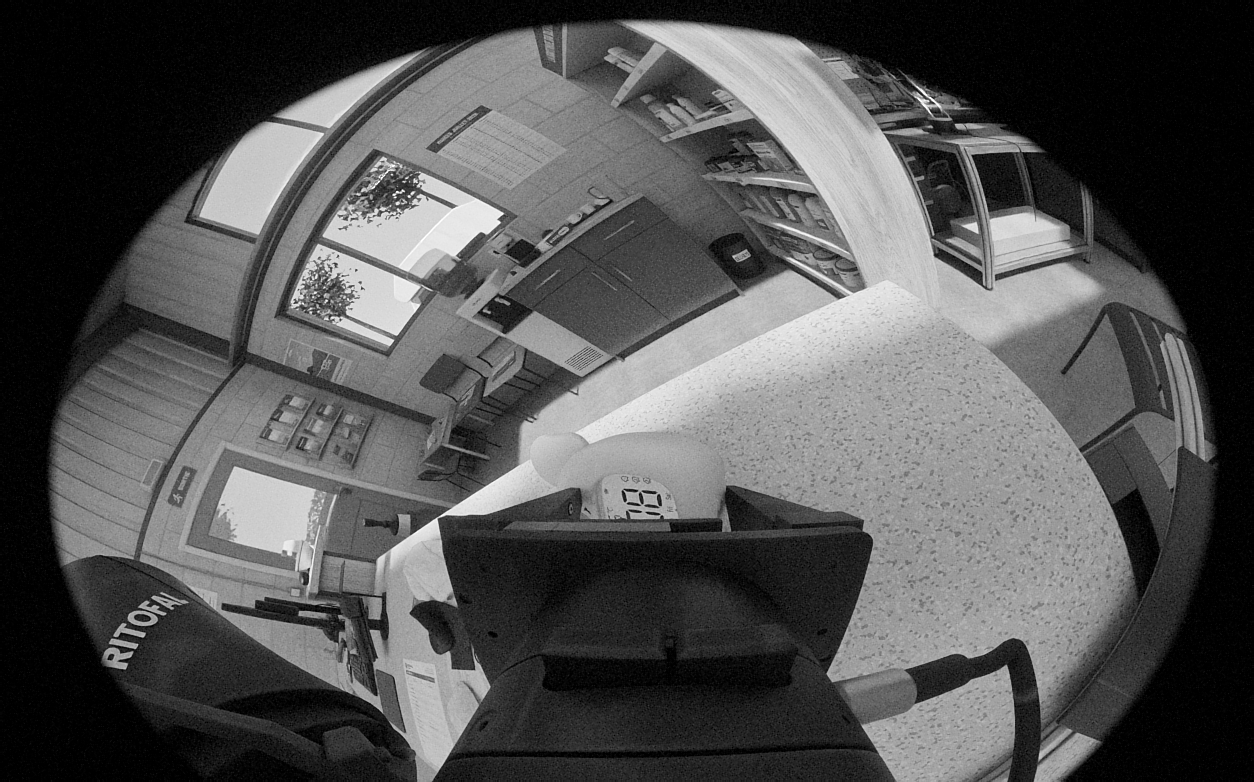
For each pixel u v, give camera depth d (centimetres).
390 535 214.4
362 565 79.6
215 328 110.3
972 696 7.8
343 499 196.8
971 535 12.2
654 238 118.1
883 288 19.4
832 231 76.3
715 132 67.5
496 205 117.4
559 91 43.1
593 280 138.9
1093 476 7.4
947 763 5.7
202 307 86.2
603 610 5.1
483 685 31.4
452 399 262.0
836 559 7.0
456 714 32.7
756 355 25.7
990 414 12.9
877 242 62.6
